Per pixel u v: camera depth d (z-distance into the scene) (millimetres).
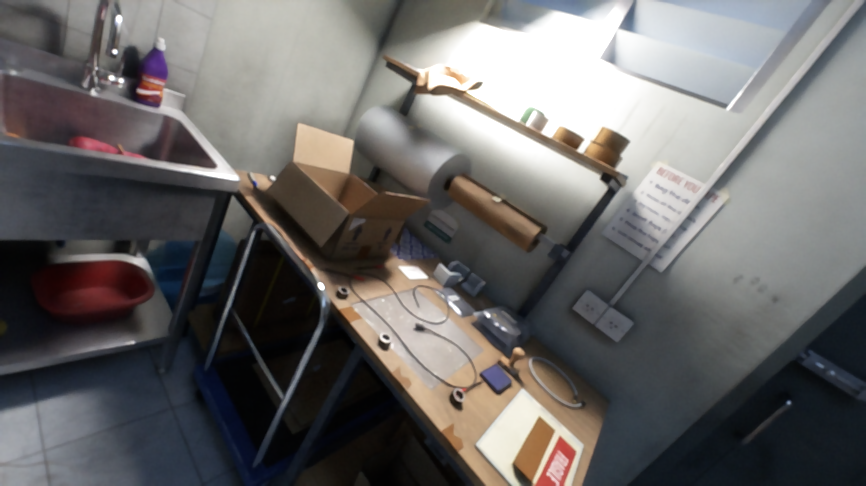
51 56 991
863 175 833
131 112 1119
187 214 991
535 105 1291
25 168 708
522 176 1316
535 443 767
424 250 1480
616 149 976
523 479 665
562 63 1237
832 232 861
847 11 844
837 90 859
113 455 1015
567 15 1273
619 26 1185
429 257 1438
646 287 1084
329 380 1399
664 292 1057
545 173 1267
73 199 791
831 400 930
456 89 1186
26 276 1140
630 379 1106
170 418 1170
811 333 877
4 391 1019
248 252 1021
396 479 1156
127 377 1214
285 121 1620
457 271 1396
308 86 1600
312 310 1712
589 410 1014
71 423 1031
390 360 779
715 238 990
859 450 901
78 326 1084
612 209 1141
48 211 773
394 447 1104
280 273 1414
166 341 1209
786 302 906
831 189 863
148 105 1168
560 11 1337
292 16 1389
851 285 840
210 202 1018
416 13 1616
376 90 1757
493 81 1389
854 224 841
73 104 1016
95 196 817
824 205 869
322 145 1206
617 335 1102
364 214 1001
